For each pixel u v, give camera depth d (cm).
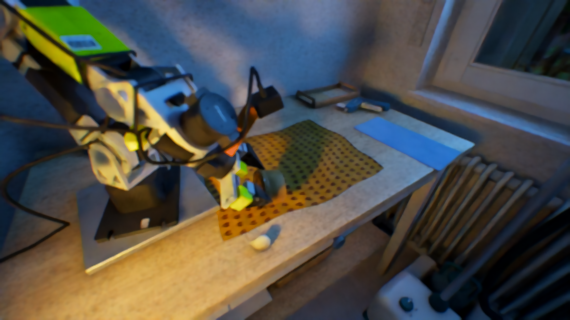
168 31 64.5
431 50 92.5
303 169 57.4
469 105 88.3
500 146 82.1
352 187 52.6
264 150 63.6
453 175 93.8
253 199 36.6
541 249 77.8
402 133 72.9
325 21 90.6
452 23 90.9
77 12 28.3
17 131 58.0
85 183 51.5
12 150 59.3
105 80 26.8
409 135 72.0
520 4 169.2
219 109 28.0
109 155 34.3
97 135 34.1
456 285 71.0
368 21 102.7
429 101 94.5
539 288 75.8
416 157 62.5
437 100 92.0
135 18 59.3
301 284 87.8
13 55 29.7
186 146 28.6
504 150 81.6
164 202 44.5
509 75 82.2
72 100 31.9
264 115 32.9
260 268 36.8
